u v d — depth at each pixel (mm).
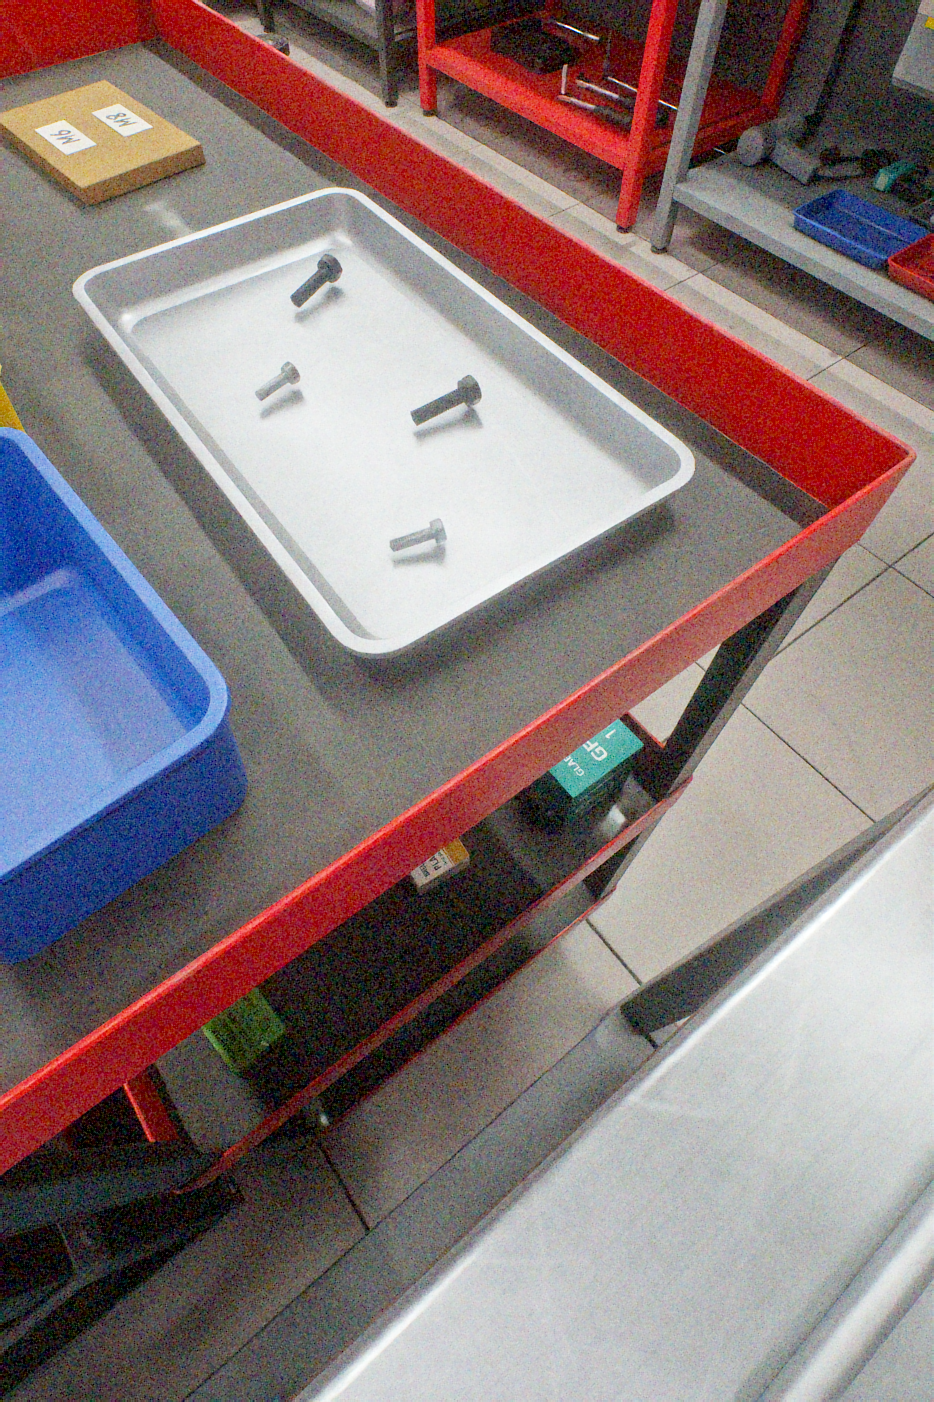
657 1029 752
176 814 224
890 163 1745
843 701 1211
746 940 469
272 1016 509
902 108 1776
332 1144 896
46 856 191
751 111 1963
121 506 338
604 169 2141
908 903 158
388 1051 800
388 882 243
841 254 1594
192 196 483
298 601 308
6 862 180
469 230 431
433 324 406
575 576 314
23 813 257
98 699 281
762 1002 148
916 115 1761
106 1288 697
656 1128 137
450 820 237
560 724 238
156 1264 706
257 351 395
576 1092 775
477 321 388
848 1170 133
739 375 333
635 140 1776
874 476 306
